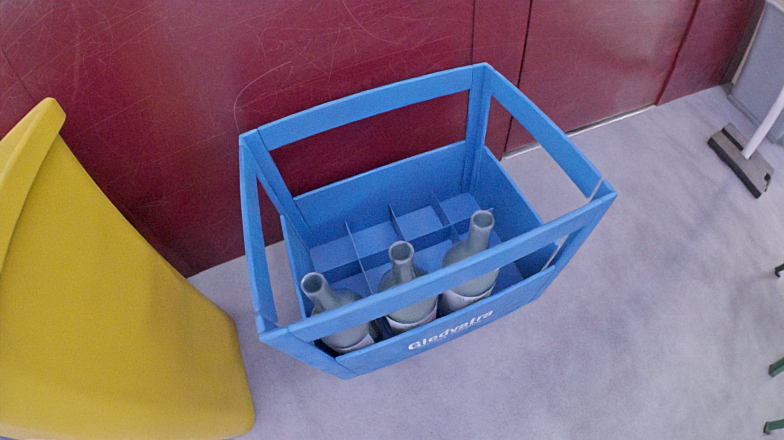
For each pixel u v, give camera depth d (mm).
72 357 163
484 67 473
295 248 536
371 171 575
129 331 264
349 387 525
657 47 678
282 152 535
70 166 227
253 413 486
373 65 473
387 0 394
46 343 138
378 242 683
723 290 514
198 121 419
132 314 282
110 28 250
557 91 689
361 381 531
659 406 414
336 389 524
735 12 627
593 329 536
